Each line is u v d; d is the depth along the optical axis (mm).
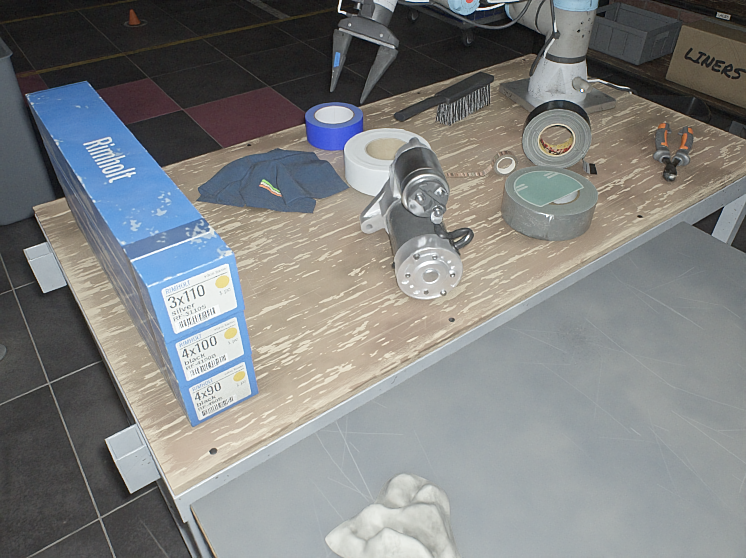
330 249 941
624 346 772
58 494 1478
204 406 681
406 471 635
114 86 3330
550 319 809
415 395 711
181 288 558
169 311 565
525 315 815
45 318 1944
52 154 846
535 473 634
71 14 4270
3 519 1430
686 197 1054
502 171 1105
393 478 592
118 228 603
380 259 922
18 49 3751
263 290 868
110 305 844
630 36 3060
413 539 543
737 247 2230
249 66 3552
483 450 655
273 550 572
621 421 684
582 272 937
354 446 658
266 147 1190
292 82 3376
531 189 980
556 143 1203
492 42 3858
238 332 643
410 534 557
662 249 925
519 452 653
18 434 1609
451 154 1169
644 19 3267
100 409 1671
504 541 579
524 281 883
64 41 3860
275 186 1061
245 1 4512
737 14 2531
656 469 638
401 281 826
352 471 635
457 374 736
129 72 3480
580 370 741
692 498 613
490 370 741
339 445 659
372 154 1115
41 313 1962
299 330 807
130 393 726
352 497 613
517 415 690
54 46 3792
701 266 894
